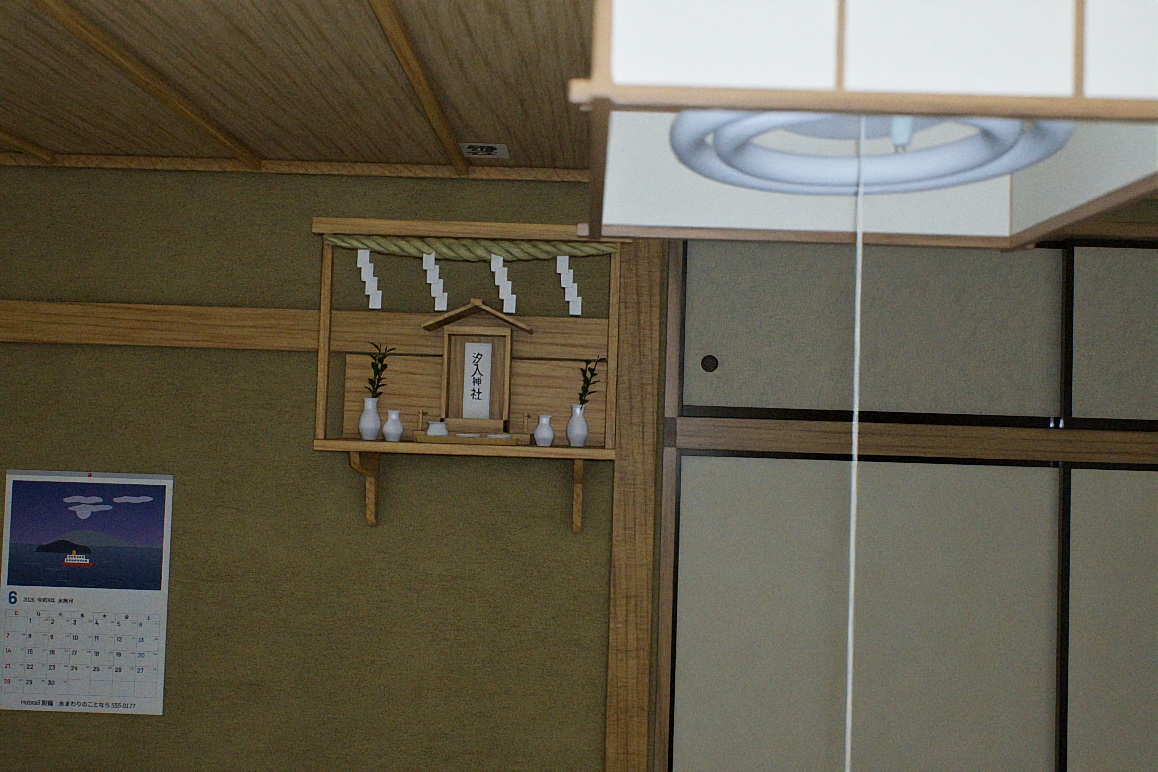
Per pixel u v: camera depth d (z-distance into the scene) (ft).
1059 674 7.173
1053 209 3.209
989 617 7.296
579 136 6.352
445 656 7.078
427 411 7.091
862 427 7.093
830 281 7.398
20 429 7.170
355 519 7.121
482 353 6.946
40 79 5.580
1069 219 3.084
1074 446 7.072
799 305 7.394
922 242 3.526
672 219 3.546
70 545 7.128
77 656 7.098
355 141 6.636
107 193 7.226
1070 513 7.210
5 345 7.193
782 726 7.283
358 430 7.091
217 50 5.042
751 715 7.288
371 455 6.843
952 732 7.268
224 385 7.166
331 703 7.075
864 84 2.093
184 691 7.089
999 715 7.269
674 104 2.067
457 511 7.115
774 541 7.333
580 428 6.729
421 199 7.200
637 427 7.084
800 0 2.101
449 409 6.994
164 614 7.104
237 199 7.214
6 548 7.133
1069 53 2.091
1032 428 7.081
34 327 7.146
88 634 7.103
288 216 7.206
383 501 7.123
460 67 5.173
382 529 7.116
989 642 7.289
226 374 7.168
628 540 7.055
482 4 4.379
